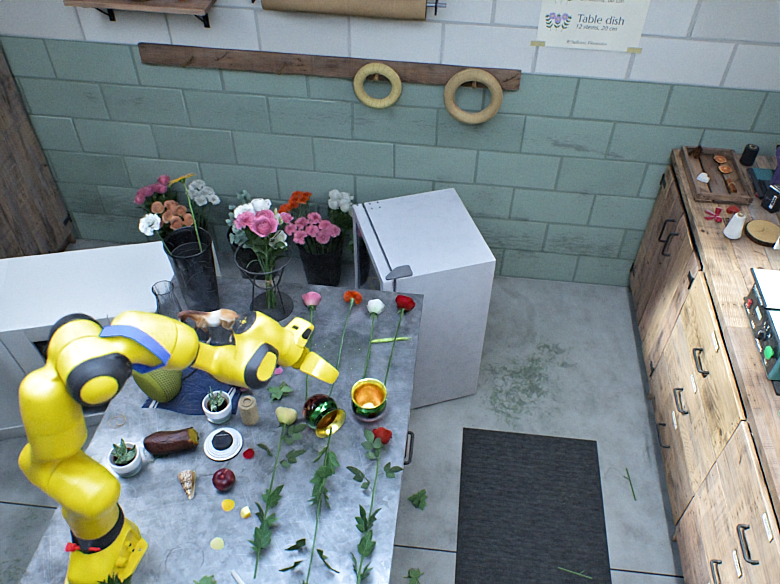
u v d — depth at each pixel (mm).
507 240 3652
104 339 1380
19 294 2564
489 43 2913
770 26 2749
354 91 3134
